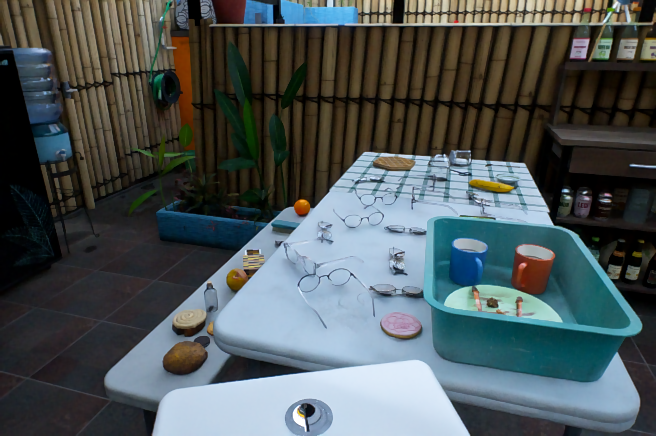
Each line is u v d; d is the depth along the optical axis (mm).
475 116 2504
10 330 2009
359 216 1267
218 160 3068
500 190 1572
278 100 2809
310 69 2664
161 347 1230
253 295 931
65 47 3156
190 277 2475
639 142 1904
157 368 1151
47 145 2535
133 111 3913
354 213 1386
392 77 2556
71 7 3193
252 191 2783
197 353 1155
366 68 2579
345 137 2763
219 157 3052
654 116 2264
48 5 2923
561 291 940
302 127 2838
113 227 3135
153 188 3980
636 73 2210
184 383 1101
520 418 1556
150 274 2503
